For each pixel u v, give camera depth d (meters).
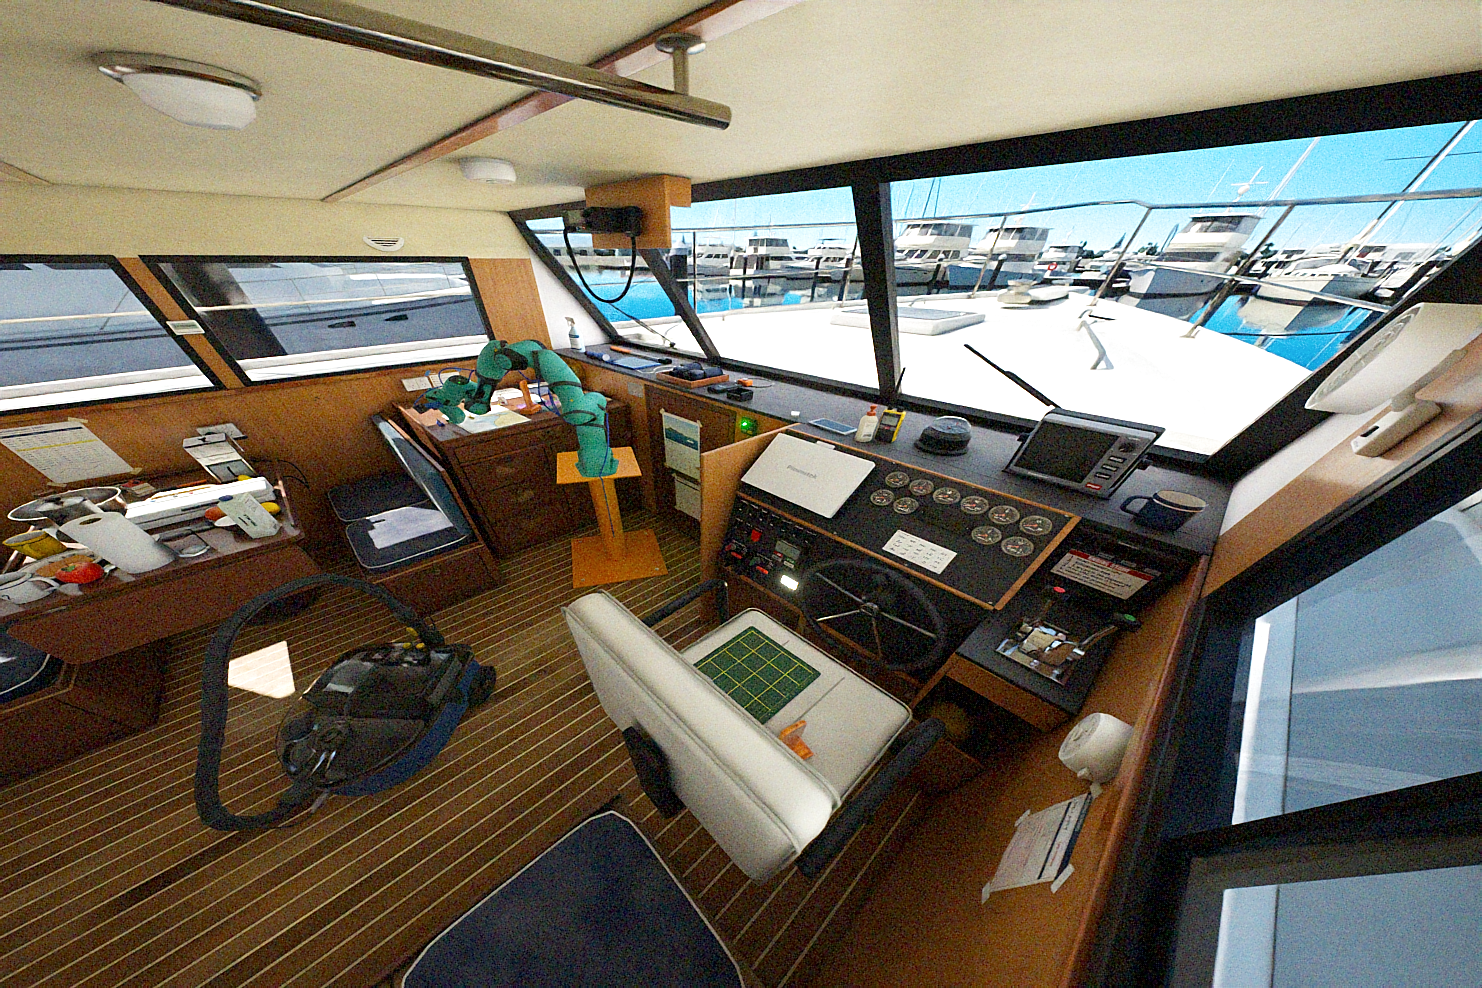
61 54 0.459
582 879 0.821
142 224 1.479
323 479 2.270
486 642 1.835
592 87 0.380
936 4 0.360
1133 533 0.912
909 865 1.020
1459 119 0.511
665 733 0.534
